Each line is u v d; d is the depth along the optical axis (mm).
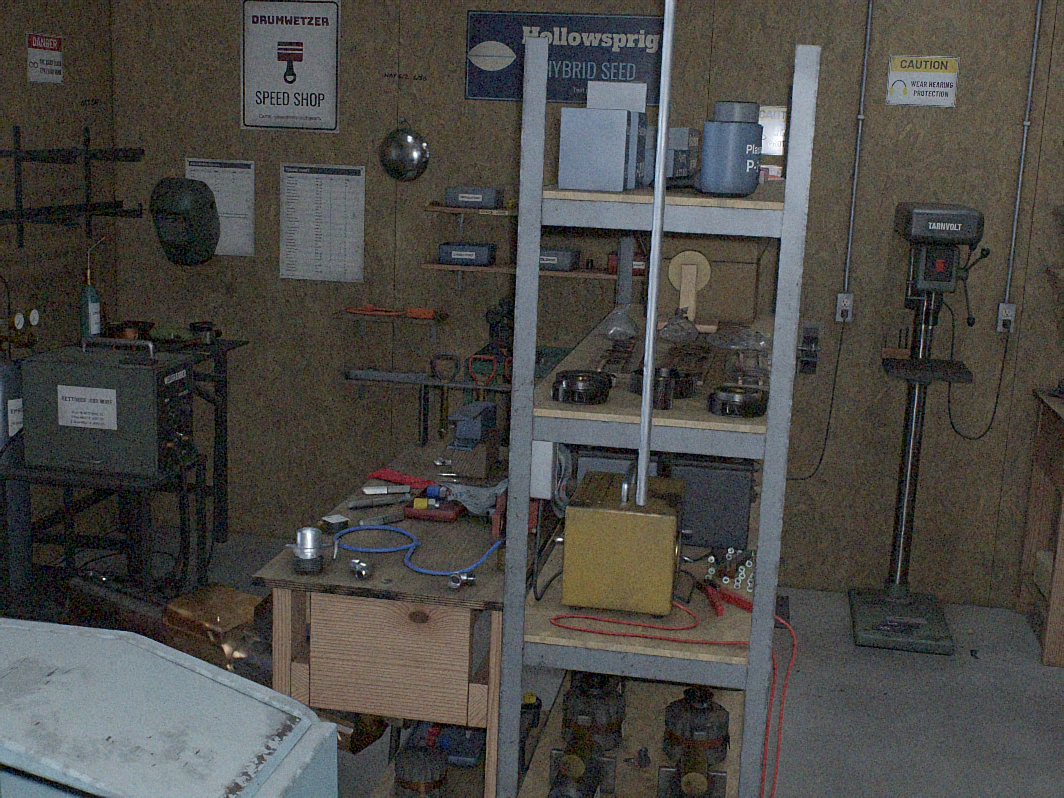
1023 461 5047
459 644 2496
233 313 5517
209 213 5256
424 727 3567
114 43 5391
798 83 2024
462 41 5134
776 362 2110
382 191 5304
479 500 3032
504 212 5007
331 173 5324
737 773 2663
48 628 1294
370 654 2533
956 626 4954
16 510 4418
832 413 5144
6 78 4685
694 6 4954
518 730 2311
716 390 2223
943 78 4841
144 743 1129
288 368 5519
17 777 1327
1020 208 4878
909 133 4900
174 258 5323
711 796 2437
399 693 2537
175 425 4301
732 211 2081
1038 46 4764
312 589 2498
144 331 5375
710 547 2808
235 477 5656
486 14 5096
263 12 5253
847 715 4139
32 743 1074
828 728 4040
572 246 5206
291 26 5243
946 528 5147
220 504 5538
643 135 2382
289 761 1171
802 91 2025
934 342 5024
